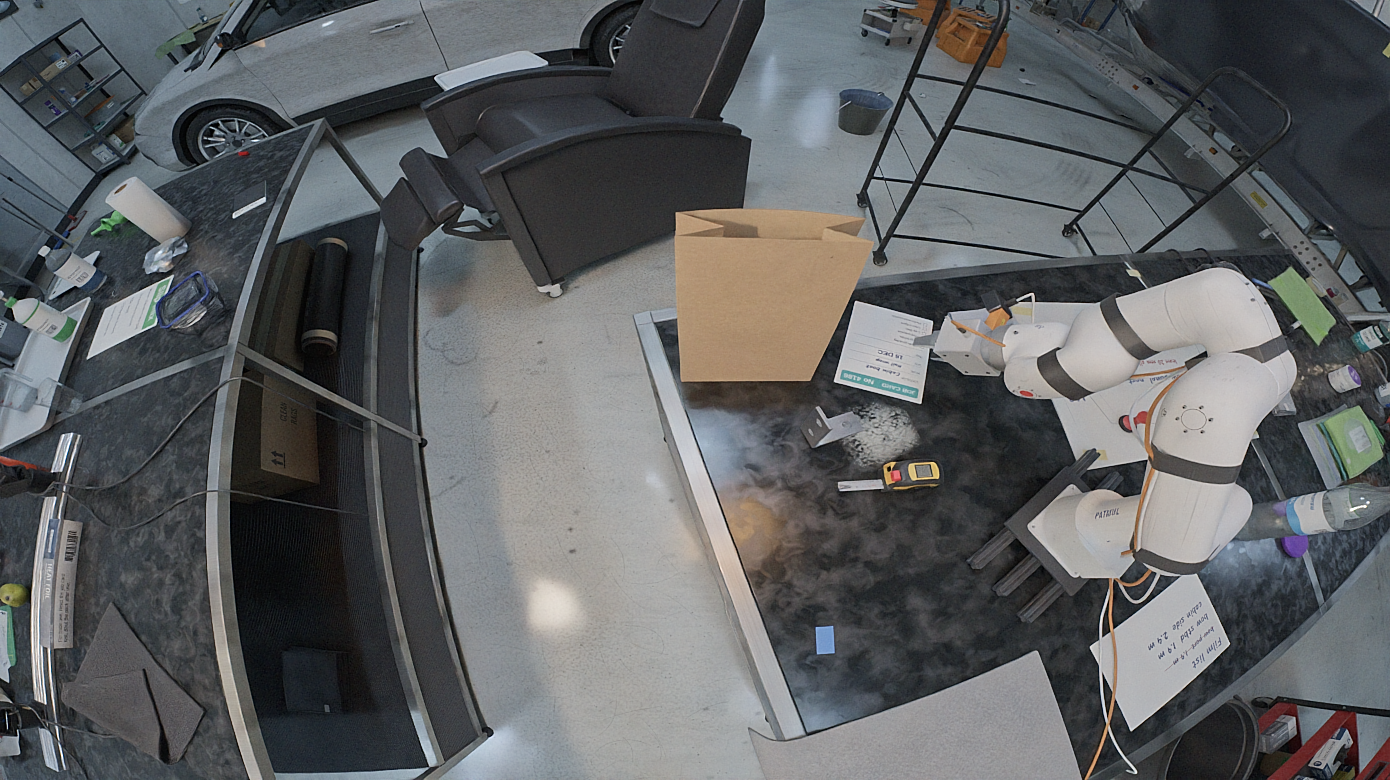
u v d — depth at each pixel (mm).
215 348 716
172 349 712
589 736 1158
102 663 450
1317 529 482
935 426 705
